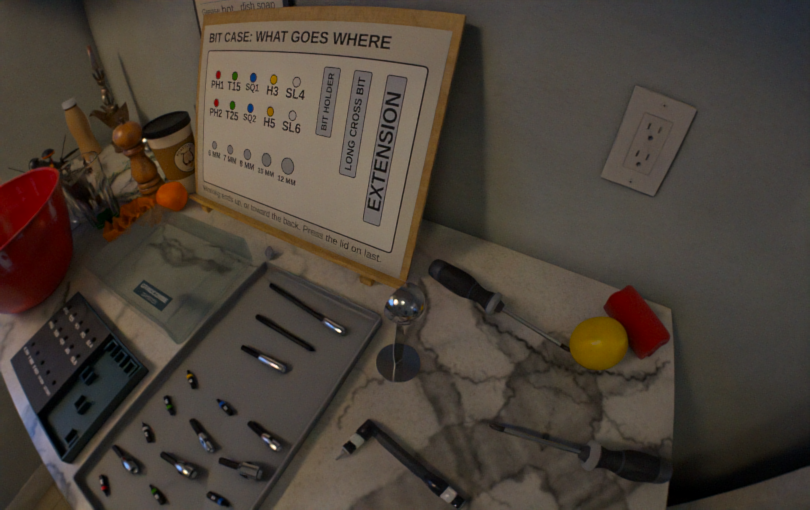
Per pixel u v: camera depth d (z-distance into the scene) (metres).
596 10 0.252
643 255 0.393
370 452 0.298
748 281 0.325
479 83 0.361
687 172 0.301
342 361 0.364
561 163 0.377
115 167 0.680
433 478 0.271
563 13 0.270
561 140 0.359
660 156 0.305
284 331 0.382
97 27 0.606
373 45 0.348
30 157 0.608
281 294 0.422
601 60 0.281
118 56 0.644
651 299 0.427
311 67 0.388
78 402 0.286
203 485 0.256
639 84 0.276
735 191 0.279
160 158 0.516
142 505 0.229
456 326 0.405
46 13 0.495
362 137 0.393
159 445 0.276
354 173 0.413
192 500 0.243
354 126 0.392
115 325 0.378
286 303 0.417
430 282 0.453
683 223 0.338
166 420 0.297
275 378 0.345
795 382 0.351
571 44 0.286
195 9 0.441
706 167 0.285
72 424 0.270
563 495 0.262
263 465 0.278
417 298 0.266
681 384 0.495
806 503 0.261
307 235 0.478
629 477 0.251
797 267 0.272
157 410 0.303
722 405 0.471
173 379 0.332
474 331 0.400
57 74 0.597
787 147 0.219
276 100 0.426
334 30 0.359
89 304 0.386
